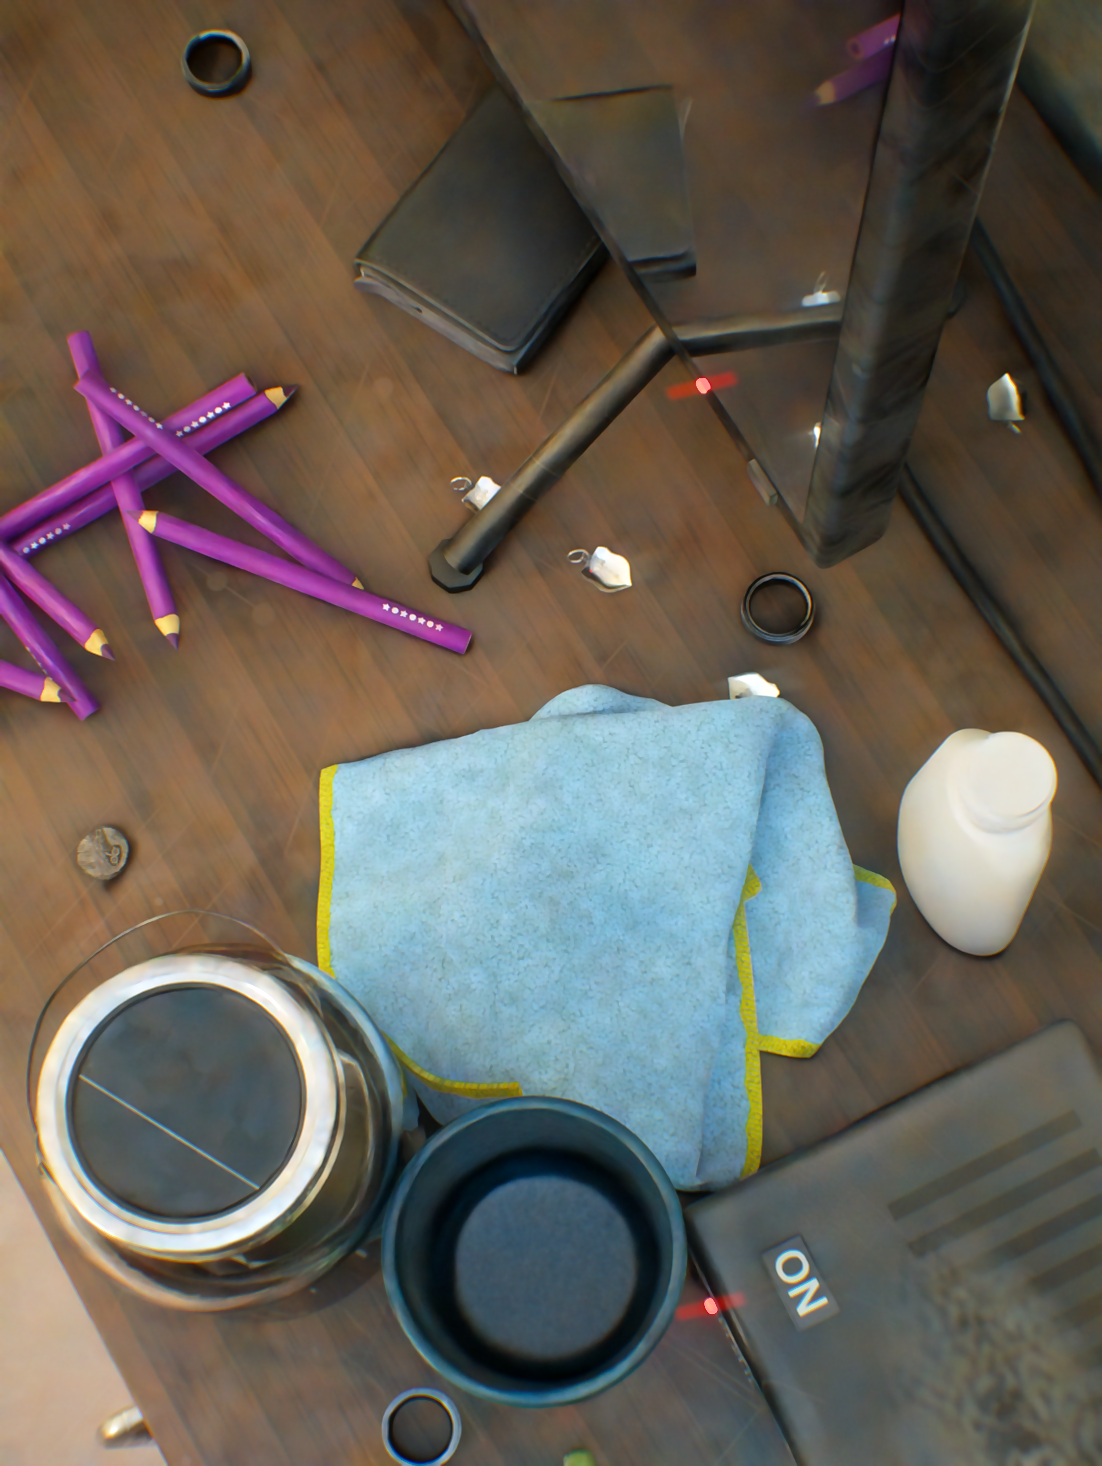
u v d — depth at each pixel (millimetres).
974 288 847
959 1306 725
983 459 831
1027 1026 784
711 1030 776
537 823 782
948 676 813
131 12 883
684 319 743
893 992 788
